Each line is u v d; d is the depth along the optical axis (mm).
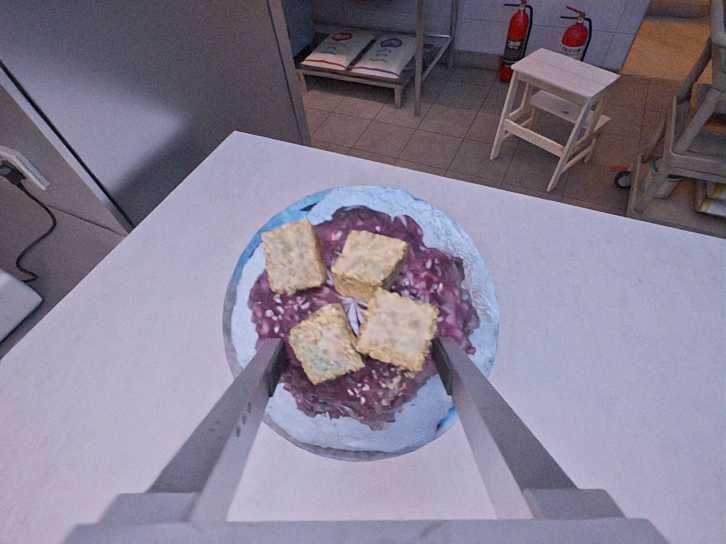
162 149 877
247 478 492
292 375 201
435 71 2784
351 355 173
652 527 74
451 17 2542
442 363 180
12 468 527
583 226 675
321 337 175
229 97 1005
